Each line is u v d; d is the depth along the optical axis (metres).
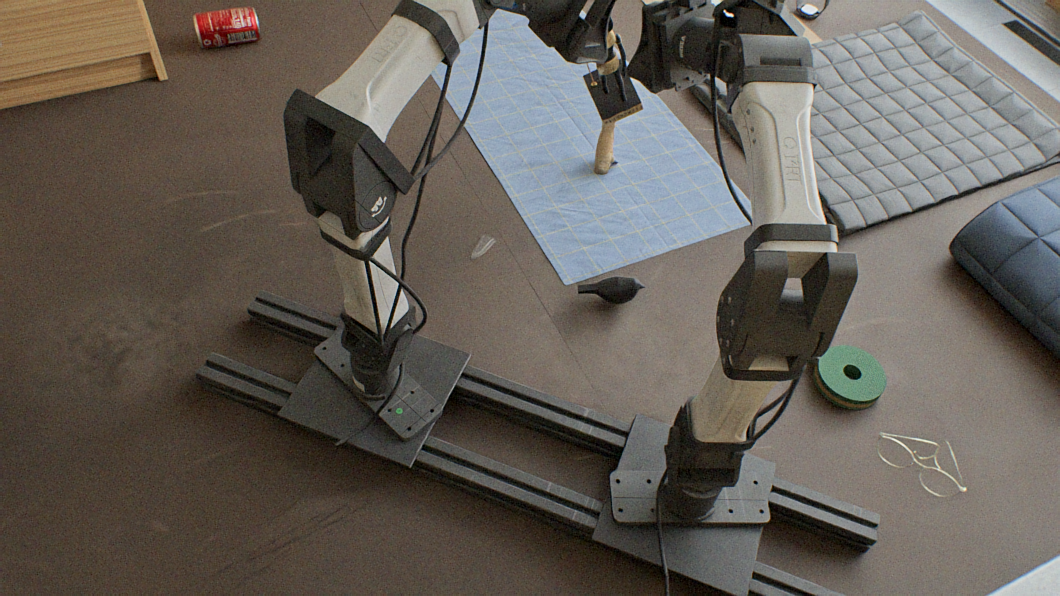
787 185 0.735
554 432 1.161
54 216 1.377
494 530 1.082
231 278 1.317
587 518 1.056
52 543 1.037
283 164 1.487
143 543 1.043
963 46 1.855
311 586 1.023
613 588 1.044
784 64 0.788
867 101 1.676
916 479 1.166
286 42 1.714
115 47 1.506
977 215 1.380
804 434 1.201
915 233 1.474
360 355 1.084
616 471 1.082
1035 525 1.133
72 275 1.302
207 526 1.062
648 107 1.650
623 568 1.060
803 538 1.101
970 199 1.539
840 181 1.505
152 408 1.164
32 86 1.528
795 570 1.072
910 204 1.497
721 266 1.396
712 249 1.420
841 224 1.439
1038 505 1.152
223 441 1.138
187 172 1.460
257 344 1.242
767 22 0.830
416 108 1.607
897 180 1.527
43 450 1.114
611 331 1.297
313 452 1.136
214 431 1.147
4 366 1.192
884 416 1.228
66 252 1.330
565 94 1.660
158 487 1.091
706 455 0.969
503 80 1.677
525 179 1.498
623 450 1.114
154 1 1.777
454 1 0.816
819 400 1.239
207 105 1.575
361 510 1.088
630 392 1.228
